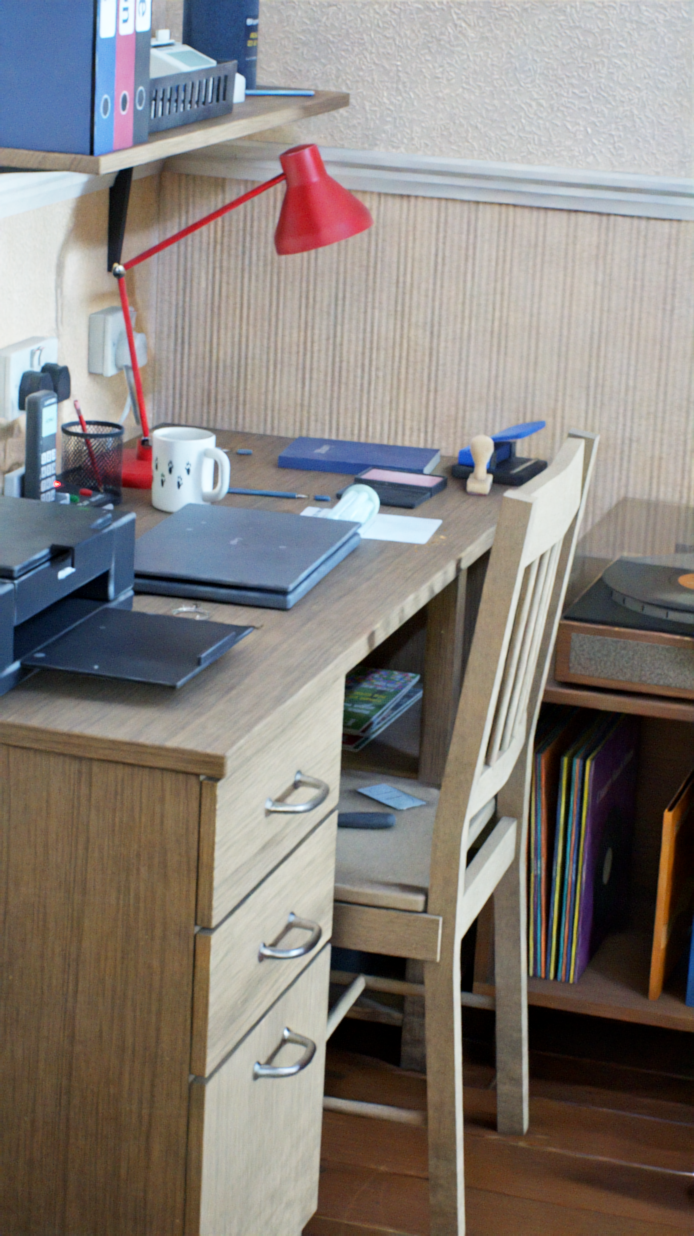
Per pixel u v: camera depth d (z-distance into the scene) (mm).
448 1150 3326
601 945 3961
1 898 2889
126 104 3199
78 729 2813
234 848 2861
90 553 2996
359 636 3174
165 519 3512
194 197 4124
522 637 3343
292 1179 3221
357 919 3276
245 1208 3060
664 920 3764
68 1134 2934
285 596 3252
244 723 2857
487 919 3788
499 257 4010
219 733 2823
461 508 3774
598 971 3872
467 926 3359
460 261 4028
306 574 3310
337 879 3289
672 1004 3777
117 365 3966
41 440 3489
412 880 3298
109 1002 2881
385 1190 3530
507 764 3402
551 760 3805
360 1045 3937
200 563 3320
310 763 3077
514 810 3581
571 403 4030
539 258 3993
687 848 3871
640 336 3977
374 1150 3634
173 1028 2866
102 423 3722
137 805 2816
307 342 4127
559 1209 3505
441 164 3980
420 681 4147
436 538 3614
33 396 3478
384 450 4008
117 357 3963
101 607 3127
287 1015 3117
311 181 3744
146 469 3814
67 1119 2930
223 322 4158
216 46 3826
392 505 3762
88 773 2824
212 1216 2950
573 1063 3916
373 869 3325
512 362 4042
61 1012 2901
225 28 3820
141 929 2849
